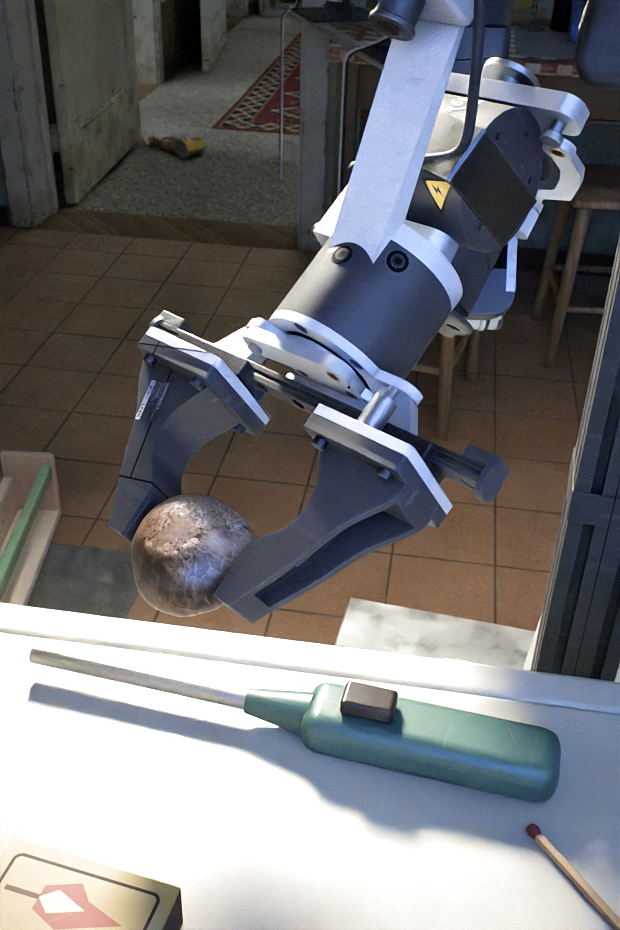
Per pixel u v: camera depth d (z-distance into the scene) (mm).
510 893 360
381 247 361
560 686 447
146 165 4006
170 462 393
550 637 764
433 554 1936
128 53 4005
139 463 382
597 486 694
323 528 332
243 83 5270
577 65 525
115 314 2816
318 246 3243
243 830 379
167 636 467
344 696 400
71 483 2105
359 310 357
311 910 352
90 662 431
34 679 441
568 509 698
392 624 1063
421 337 372
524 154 393
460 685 446
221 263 3156
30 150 3256
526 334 2780
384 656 460
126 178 3857
